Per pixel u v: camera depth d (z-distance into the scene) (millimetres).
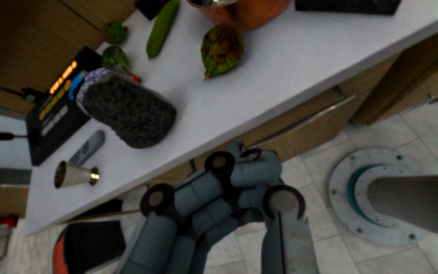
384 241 697
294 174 1005
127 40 511
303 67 230
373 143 856
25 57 550
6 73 569
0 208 1650
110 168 368
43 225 462
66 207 421
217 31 230
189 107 306
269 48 264
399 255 687
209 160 71
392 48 195
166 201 59
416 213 399
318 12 241
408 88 454
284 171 1037
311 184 947
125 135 258
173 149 296
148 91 263
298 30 249
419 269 643
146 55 427
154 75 384
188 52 351
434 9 172
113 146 385
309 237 56
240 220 89
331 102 353
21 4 428
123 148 364
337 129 650
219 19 275
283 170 1041
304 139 594
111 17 549
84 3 485
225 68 261
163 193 63
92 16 525
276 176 63
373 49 193
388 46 188
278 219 60
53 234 2108
